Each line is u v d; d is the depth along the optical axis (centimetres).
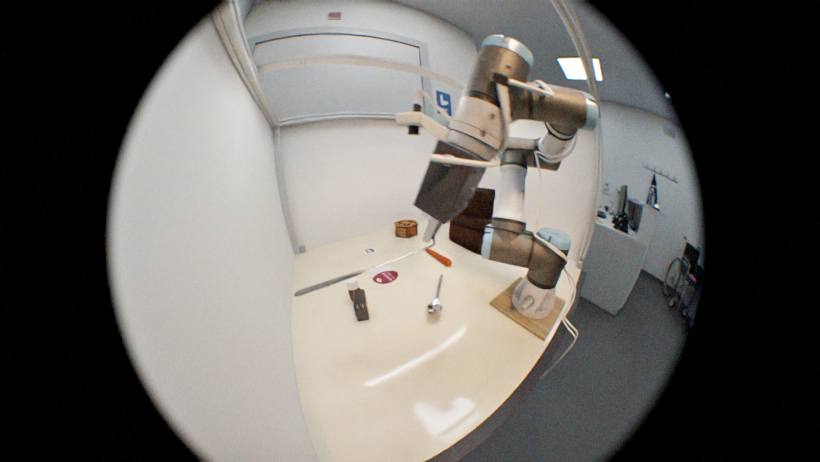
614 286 73.7
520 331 32.0
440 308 40.7
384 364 29.1
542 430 30.6
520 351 27.2
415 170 97.8
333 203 80.9
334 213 82.8
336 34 48.9
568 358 63.6
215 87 7.1
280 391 15.5
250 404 7.7
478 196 60.7
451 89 100.1
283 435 8.4
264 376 14.1
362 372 27.2
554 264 28.7
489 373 24.6
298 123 57.8
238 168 22.2
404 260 67.5
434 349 31.9
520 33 55.7
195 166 8.7
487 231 37.7
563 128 15.3
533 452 20.9
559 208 56.5
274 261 40.4
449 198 16.8
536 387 56.7
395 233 93.5
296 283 54.5
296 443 9.0
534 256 31.2
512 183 34.1
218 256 14.0
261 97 25.6
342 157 75.3
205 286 9.8
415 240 84.4
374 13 47.4
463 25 69.9
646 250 41.1
